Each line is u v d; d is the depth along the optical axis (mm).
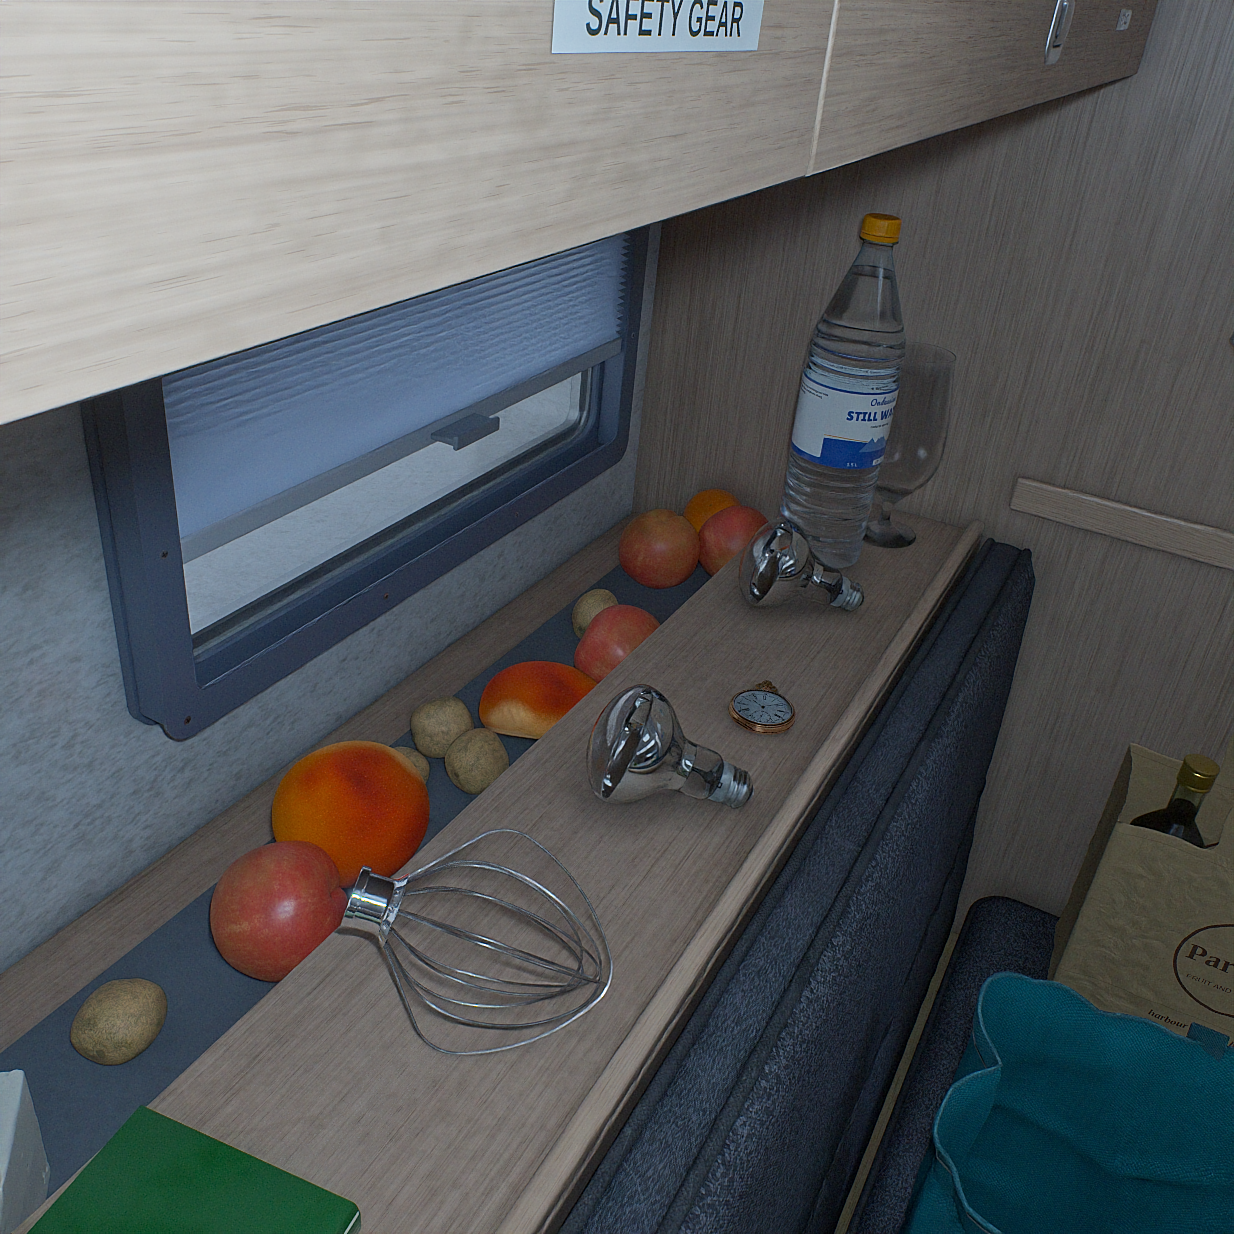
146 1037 637
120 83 121
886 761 791
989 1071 706
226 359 680
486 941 630
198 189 134
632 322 1120
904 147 1046
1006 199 1023
